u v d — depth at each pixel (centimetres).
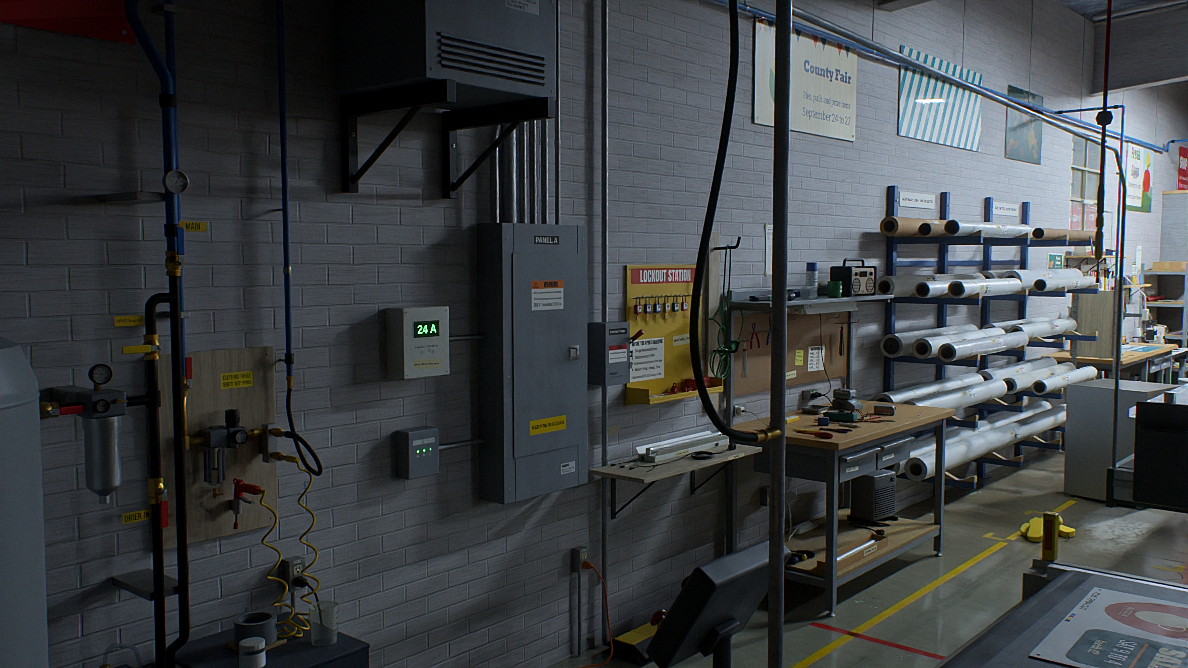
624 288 476.8
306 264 345.4
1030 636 261.0
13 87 274.7
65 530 290.3
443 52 319.5
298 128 340.6
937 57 737.5
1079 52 991.9
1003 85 841.4
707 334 528.7
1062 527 665.7
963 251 794.5
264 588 339.5
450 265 394.2
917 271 730.4
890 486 620.0
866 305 671.1
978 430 778.3
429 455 381.1
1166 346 1044.4
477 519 411.9
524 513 432.7
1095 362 916.2
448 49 320.3
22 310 278.9
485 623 418.3
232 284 325.1
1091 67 1024.4
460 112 379.9
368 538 370.9
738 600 207.3
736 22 169.7
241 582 332.9
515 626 431.9
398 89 331.2
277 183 335.6
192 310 315.4
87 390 277.3
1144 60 999.3
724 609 204.4
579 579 458.4
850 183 645.1
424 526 390.8
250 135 327.5
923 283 654.9
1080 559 611.9
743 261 554.3
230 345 325.7
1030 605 284.3
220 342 323.0
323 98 347.4
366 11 331.6
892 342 668.3
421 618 392.0
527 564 435.6
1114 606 282.7
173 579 297.5
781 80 174.0
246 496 330.9
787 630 493.6
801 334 602.1
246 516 331.2
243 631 306.9
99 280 293.9
